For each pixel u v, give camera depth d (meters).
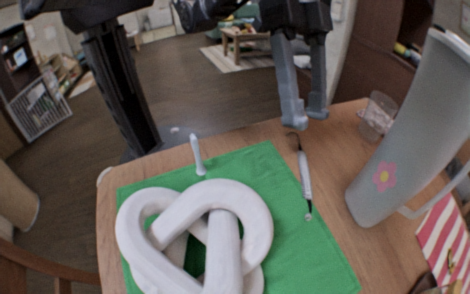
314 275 0.189
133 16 3.089
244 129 0.367
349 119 0.389
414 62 0.410
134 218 0.145
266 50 2.309
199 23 0.344
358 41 0.612
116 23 0.447
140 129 0.801
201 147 0.339
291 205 0.257
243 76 2.022
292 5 0.141
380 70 0.572
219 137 0.355
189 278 0.133
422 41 0.500
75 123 1.668
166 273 0.125
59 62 2.141
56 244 0.778
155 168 0.311
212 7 0.271
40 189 1.063
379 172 0.173
